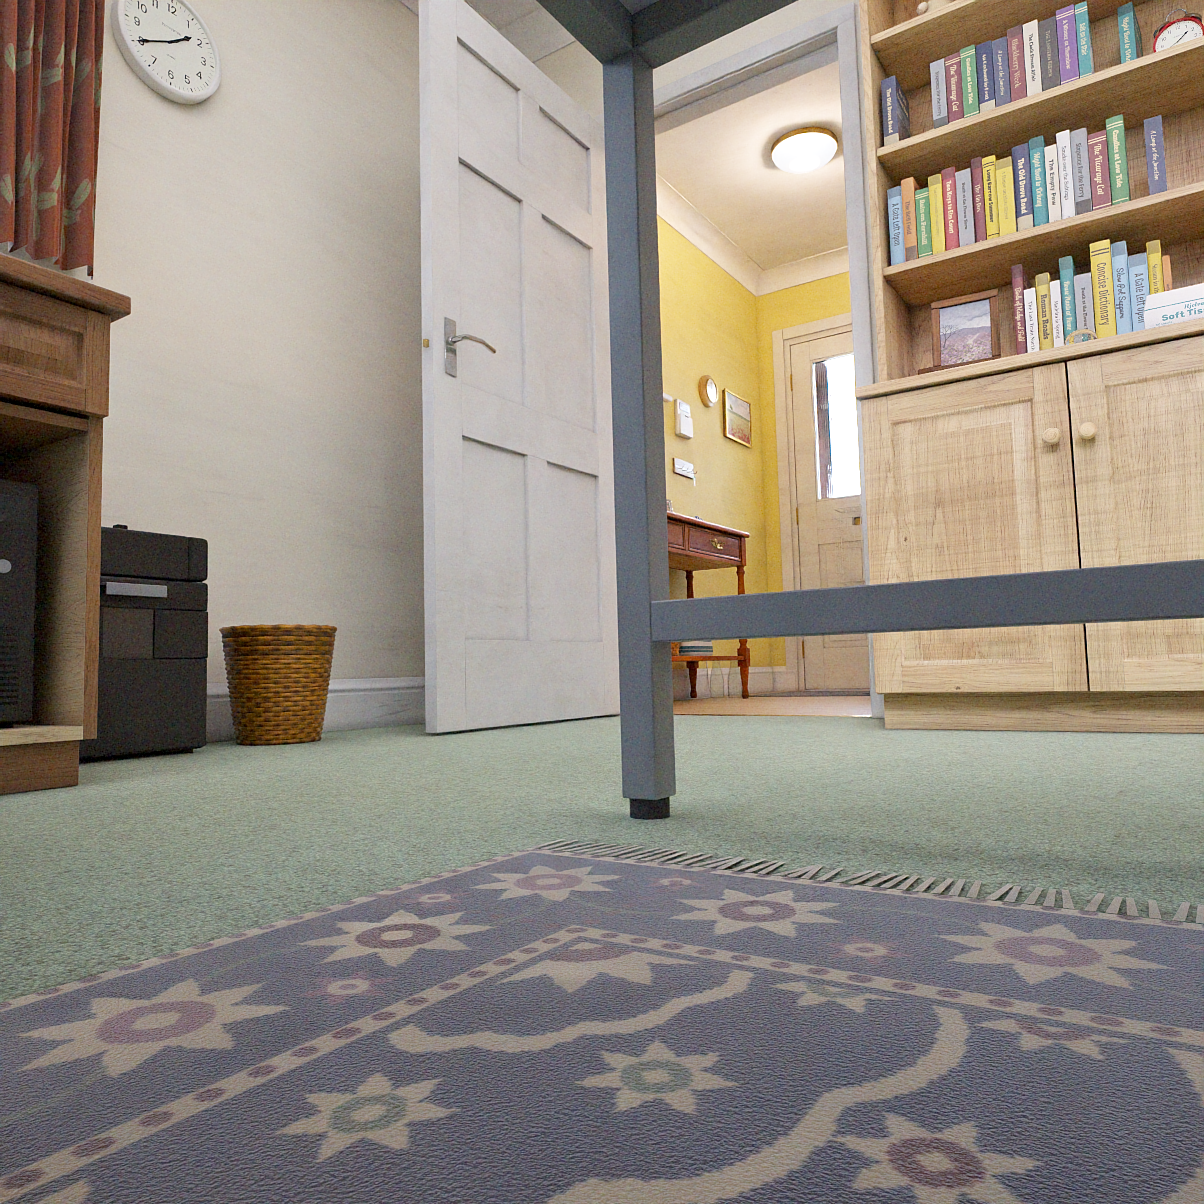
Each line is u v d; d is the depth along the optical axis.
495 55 2.536
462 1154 0.267
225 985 0.420
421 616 2.821
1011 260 2.110
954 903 0.528
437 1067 0.327
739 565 4.105
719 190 4.327
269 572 2.361
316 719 2.075
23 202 1.810
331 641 2.125
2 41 1.816
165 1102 0.305
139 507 2.077
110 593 1.691
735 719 2.510
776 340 5.237
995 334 1.896
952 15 2.133
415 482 2.838
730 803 0.975
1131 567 0.656
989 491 1.856
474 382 2.384
